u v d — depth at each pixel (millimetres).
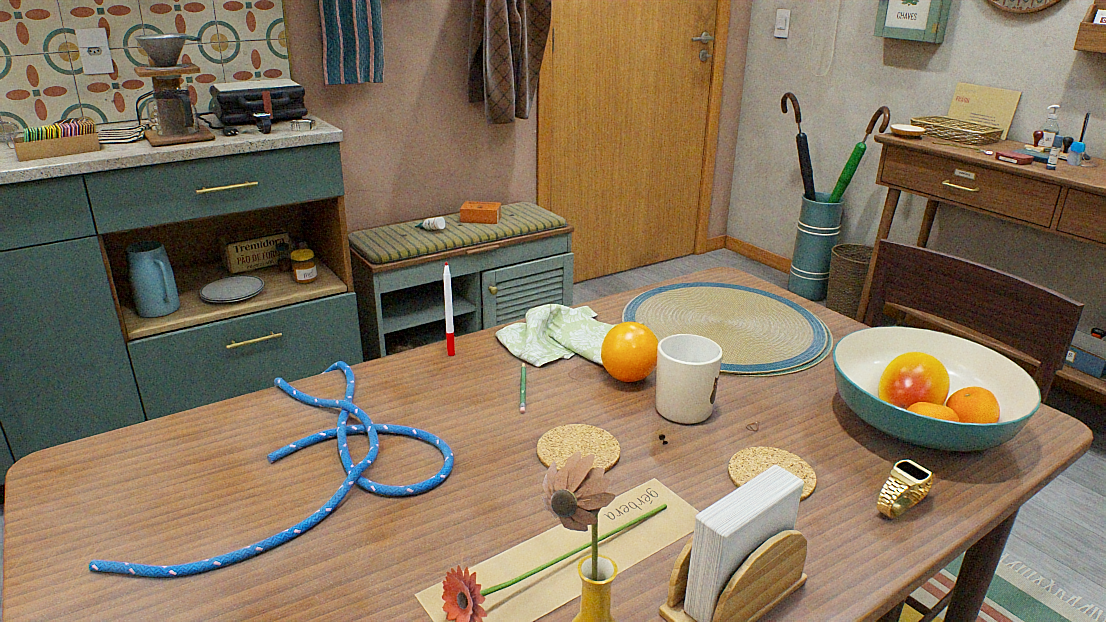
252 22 2110
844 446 883
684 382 891
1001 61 2402
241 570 681
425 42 2444
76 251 1673
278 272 2217
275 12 2135
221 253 2216
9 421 1716
